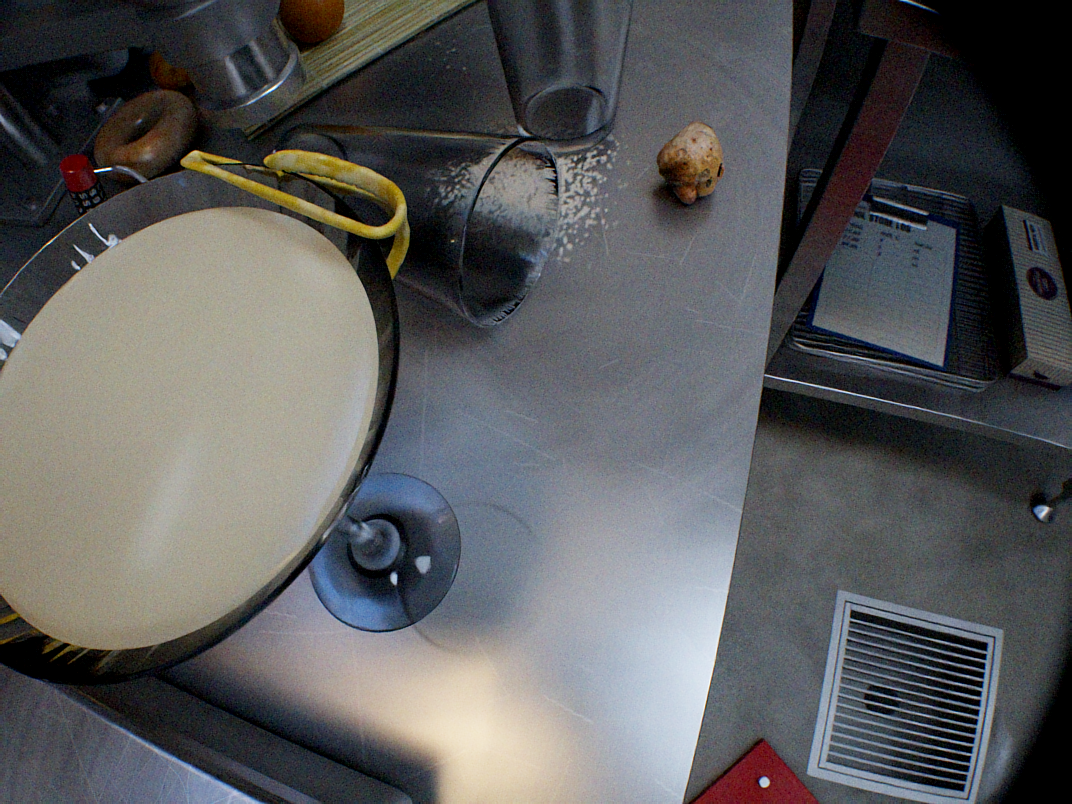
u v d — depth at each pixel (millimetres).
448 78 385
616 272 302
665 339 282
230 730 216
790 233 958
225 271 128
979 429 792
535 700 236
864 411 1095
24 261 415
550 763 226
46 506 116
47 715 172
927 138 906
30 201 418
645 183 319
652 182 318
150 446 115
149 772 160
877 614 964
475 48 393
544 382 287
